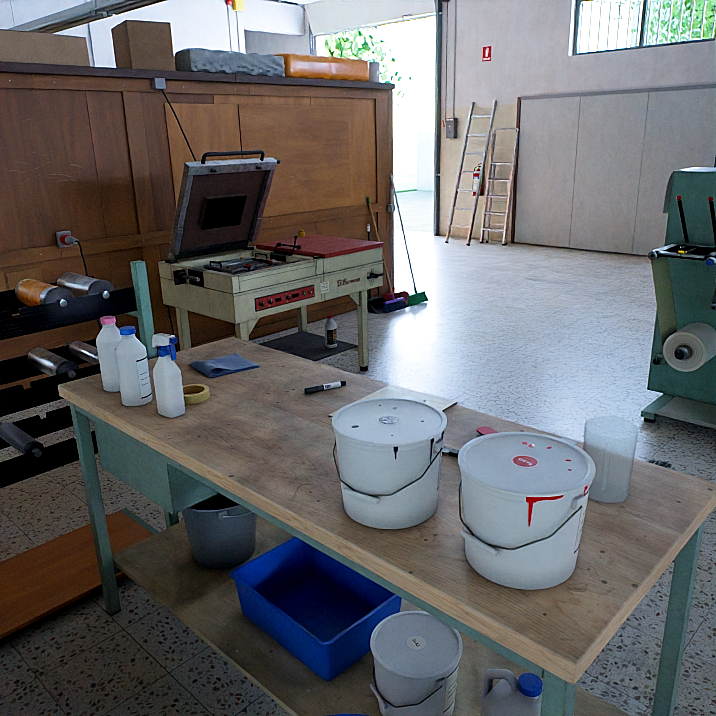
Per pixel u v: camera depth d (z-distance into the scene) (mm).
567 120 9168
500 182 10164
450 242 10468
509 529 1093
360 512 1323
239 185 4232
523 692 1432
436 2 10042
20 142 4061
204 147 4980
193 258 4381
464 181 10604
